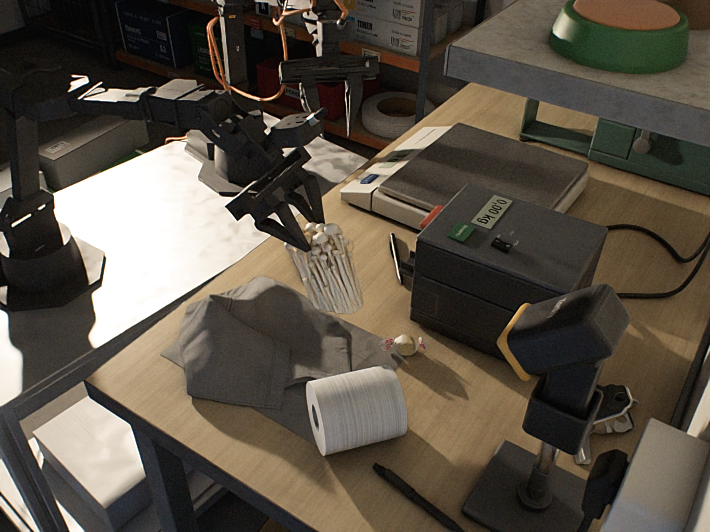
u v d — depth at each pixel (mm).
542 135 1496
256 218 865
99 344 1150
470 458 856
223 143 845
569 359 611
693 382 1025
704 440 569
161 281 1279
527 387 948
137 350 989
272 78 3274
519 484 798
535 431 696
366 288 1105
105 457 1583
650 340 1024
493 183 1237
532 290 882
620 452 532
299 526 794
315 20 1010
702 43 394
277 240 1201
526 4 442
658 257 1183
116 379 946
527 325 639
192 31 3438
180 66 3638
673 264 1169
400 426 829
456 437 880
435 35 2859
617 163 1398
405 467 844
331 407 804
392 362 979
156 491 1111
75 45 4154
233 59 1402
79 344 1149
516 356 646
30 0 4116
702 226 1258
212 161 1605
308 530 786
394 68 3432
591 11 370
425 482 828
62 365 1112
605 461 530
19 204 1148
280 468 839
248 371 937
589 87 352
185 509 1161
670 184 1370
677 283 1129
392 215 1235
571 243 933
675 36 355
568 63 367
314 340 1007
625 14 366
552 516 777
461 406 920
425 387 945
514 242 932
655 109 339
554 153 1326
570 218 979
